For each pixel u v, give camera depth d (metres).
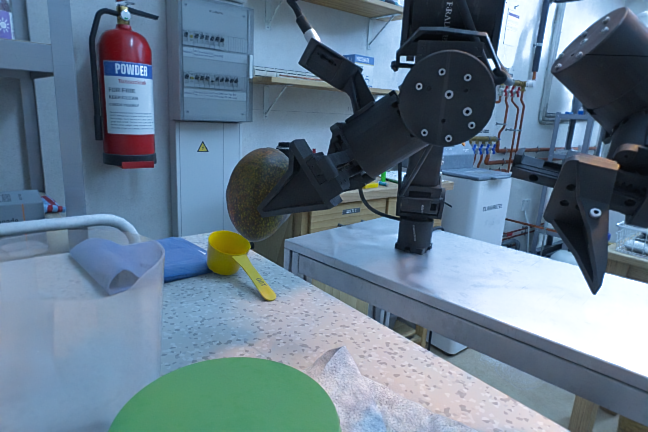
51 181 1.283
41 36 1.191
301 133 1.821
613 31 0.294
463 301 0.572
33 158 1.219
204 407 0.166
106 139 1.243
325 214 1.423
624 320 0.544
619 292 0.636
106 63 1.184
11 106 1.183
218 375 0.186
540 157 3.283
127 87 1.204
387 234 0.867
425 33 0.309
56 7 0.689
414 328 2.201
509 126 2.890
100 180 1.367
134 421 0.156
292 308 0.527
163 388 0.175
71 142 0.744
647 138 0.279
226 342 0.443
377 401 0.341
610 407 0.452
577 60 0.309
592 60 0.303
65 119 0.731
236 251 0.647
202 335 0.454
